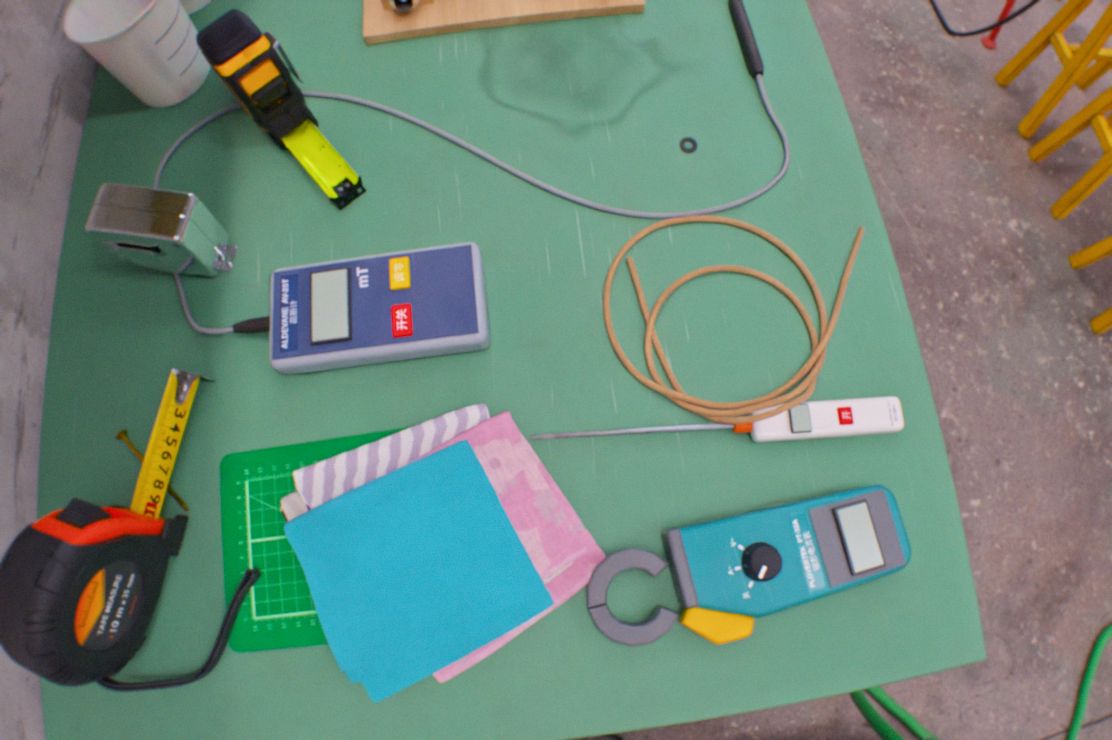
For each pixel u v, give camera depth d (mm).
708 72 475
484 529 369
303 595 376
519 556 369
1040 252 1303
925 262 1297
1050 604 1107
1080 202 1257
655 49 481
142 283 435
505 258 435
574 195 447
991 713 1058
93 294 434
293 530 370
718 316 422
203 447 403
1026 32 1480
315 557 371
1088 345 1245
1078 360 1236
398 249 438
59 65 452
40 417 420
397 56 483
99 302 432
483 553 366
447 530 369
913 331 418
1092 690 1056
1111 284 1283
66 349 423
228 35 392
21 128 409
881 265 431
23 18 398
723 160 454
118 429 407
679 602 365
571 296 427
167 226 371
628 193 447
